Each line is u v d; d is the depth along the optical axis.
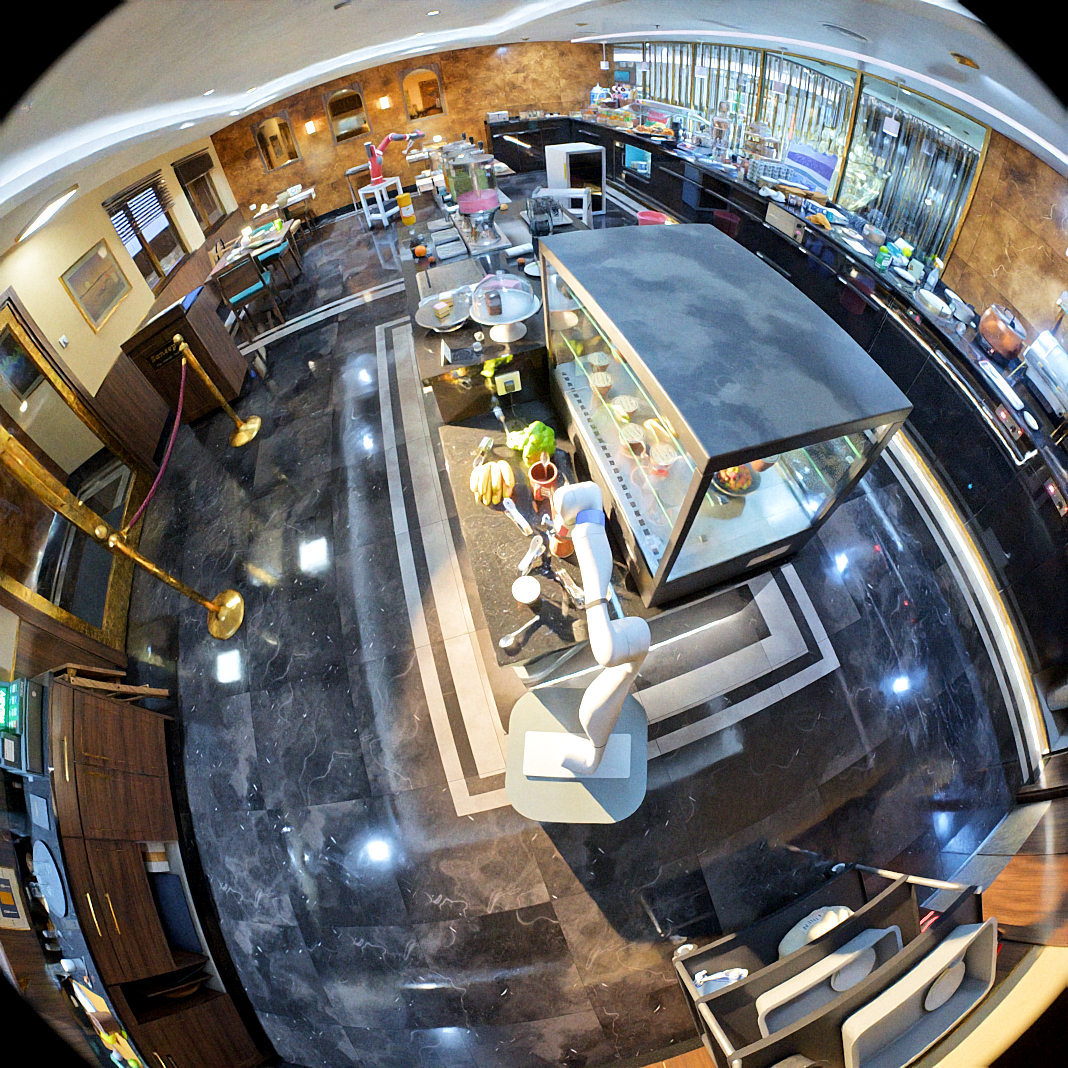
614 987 1.087
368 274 3.614
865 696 1.551
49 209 0.665
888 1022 0.312
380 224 4.431
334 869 1.380
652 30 1.990
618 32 2.331
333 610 1.956
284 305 3.553
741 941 1.029
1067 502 0.965
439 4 1.298
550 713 1.404
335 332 3.116
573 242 0.951
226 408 2.393
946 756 1.317
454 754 1.625
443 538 2.095
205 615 1.985
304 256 4.271
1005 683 1.391
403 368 2.749
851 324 2.254
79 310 1.524
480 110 4.250
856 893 1.022
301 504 2.275
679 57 2.760
